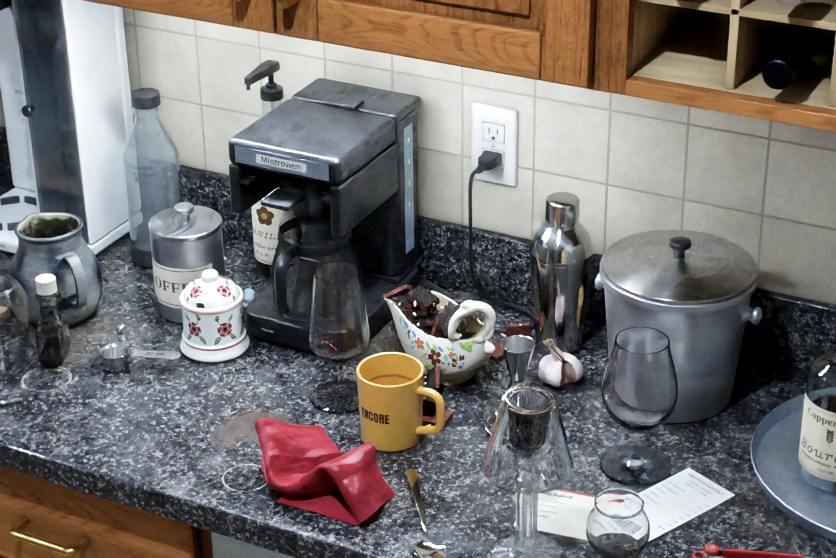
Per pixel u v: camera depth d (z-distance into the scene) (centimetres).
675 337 220.2
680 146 234.1
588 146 240.4
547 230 235.6
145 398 234.6
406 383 218.4
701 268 222.2
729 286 219.5
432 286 256.5
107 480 219.2
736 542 205.8
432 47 207.2
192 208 247.9
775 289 236.9
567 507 212.0
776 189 230.5
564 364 235.5
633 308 220.6
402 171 245.8
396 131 241.9
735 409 230.6
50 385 237.7
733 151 230.9
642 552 204.3
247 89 246.3
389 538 207.2
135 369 241.1
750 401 232.3
